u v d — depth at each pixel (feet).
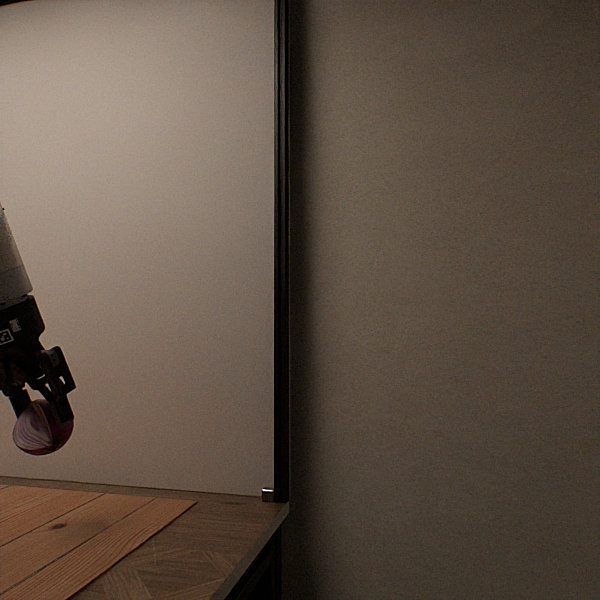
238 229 2.726
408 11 2.696
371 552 2.502
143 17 2.997
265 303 2.650
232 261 2.718
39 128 3.112
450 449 2.446
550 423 2.340
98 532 2.093
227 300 2.705
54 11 3.164
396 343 2.559
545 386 2.360
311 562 2.576
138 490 2.677
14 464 2.942
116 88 2.999
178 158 2.855
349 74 2.753
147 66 2.960
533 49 2.508
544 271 2.405
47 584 1.662
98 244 2.934
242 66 2.807
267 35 2.786
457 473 2.428
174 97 2.896
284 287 2.564
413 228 2.587
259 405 2.609
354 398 2.591
